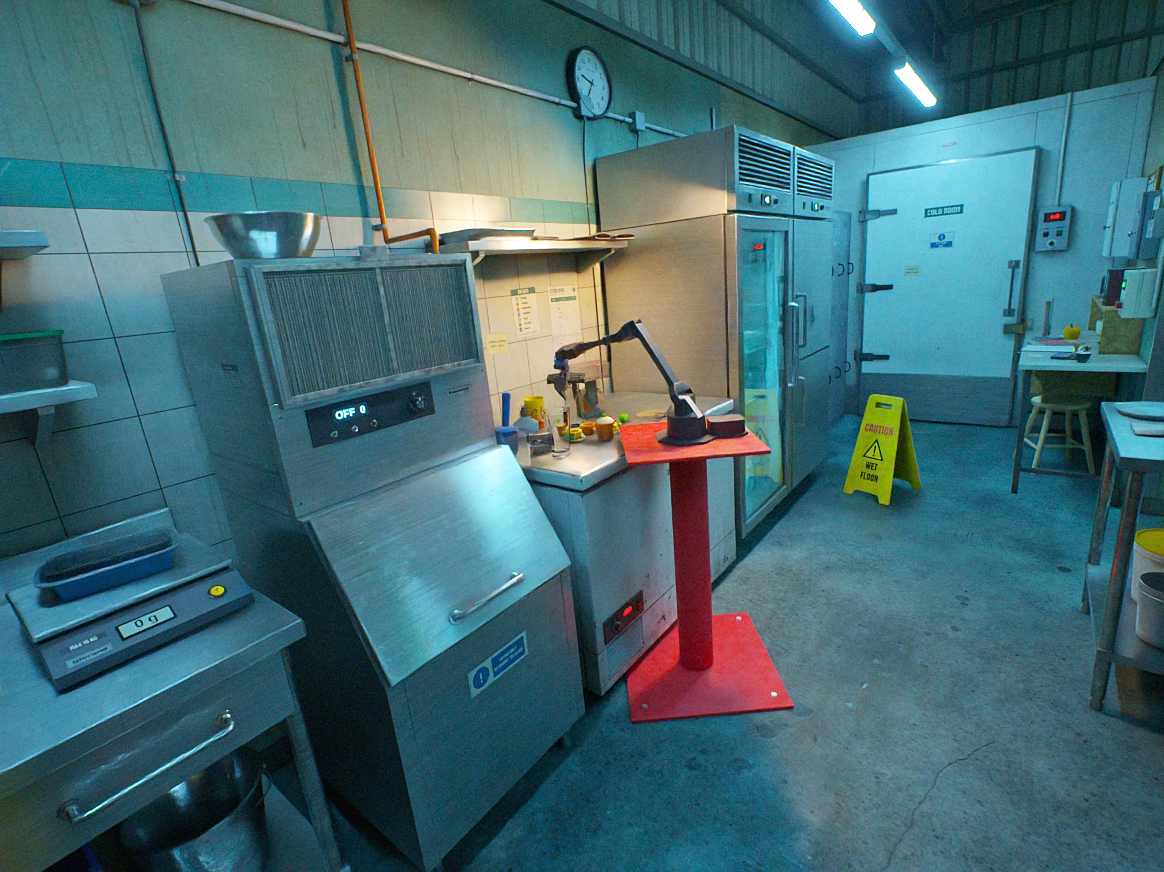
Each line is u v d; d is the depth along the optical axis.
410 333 1.409
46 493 1.301
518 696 1.516
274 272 1.154
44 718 0.872
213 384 1.326
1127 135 3.717
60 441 1.311
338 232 1.780
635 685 2.006
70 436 1.324
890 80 6.119
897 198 4.511
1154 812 1.430
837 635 2.199
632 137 2.960
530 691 1.553
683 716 1.852
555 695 1.644
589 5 2.659
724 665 2.069
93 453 1.360
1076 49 5.183
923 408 4.790
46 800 0.820
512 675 1.490
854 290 4.958
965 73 5.698
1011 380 4.368
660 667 2.087
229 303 1.152
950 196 4.301
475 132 2.161
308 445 1.243
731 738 1.762
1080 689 1.837
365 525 1.279
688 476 1.853
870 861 1.371
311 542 1.218
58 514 1.321
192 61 1.441
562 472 1.759
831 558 2.763
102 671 0.976
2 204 1.203
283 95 1.617
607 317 2.937
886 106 6.221
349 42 1.721
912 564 2.650
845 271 4.777
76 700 0.907
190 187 1.463
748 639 2.201
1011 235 4.143
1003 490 3.357
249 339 1.139
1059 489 3.307
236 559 1.635
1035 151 3.943
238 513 1.458
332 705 1.406
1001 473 3.606
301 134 1.665
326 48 1.698
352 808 1.632
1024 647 2.048
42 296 1.265
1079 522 2.907
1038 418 4.398
